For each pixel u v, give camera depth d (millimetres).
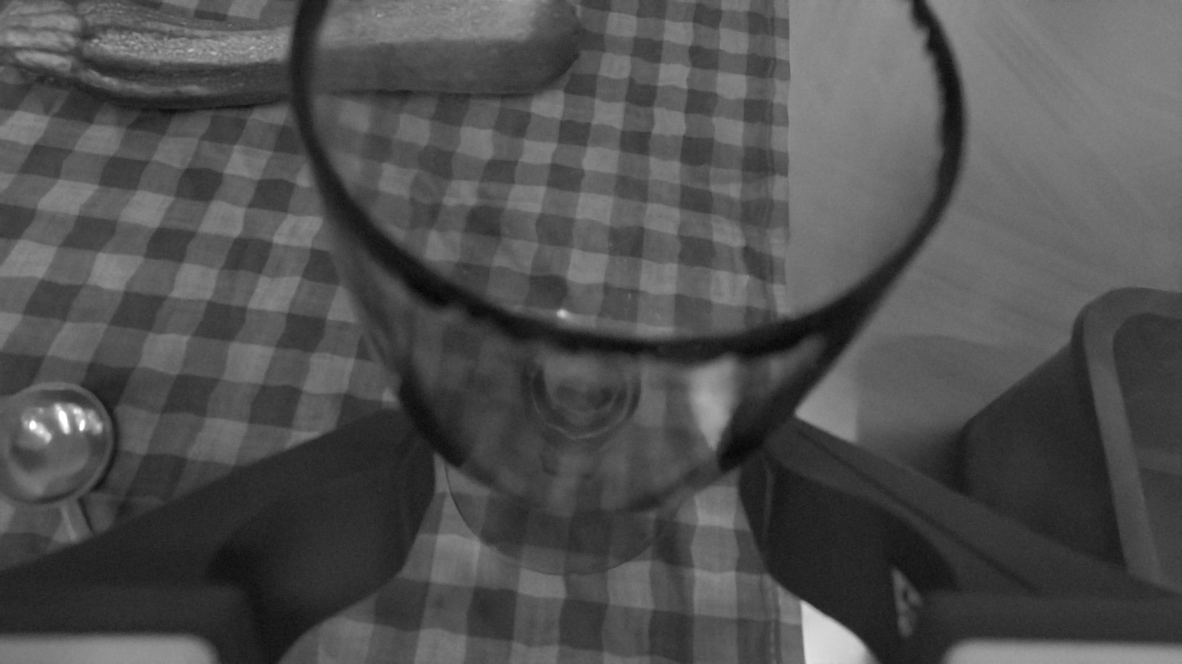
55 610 56
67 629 54
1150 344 166
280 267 215
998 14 302
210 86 220
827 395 216
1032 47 295
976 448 195
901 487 99
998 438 185
